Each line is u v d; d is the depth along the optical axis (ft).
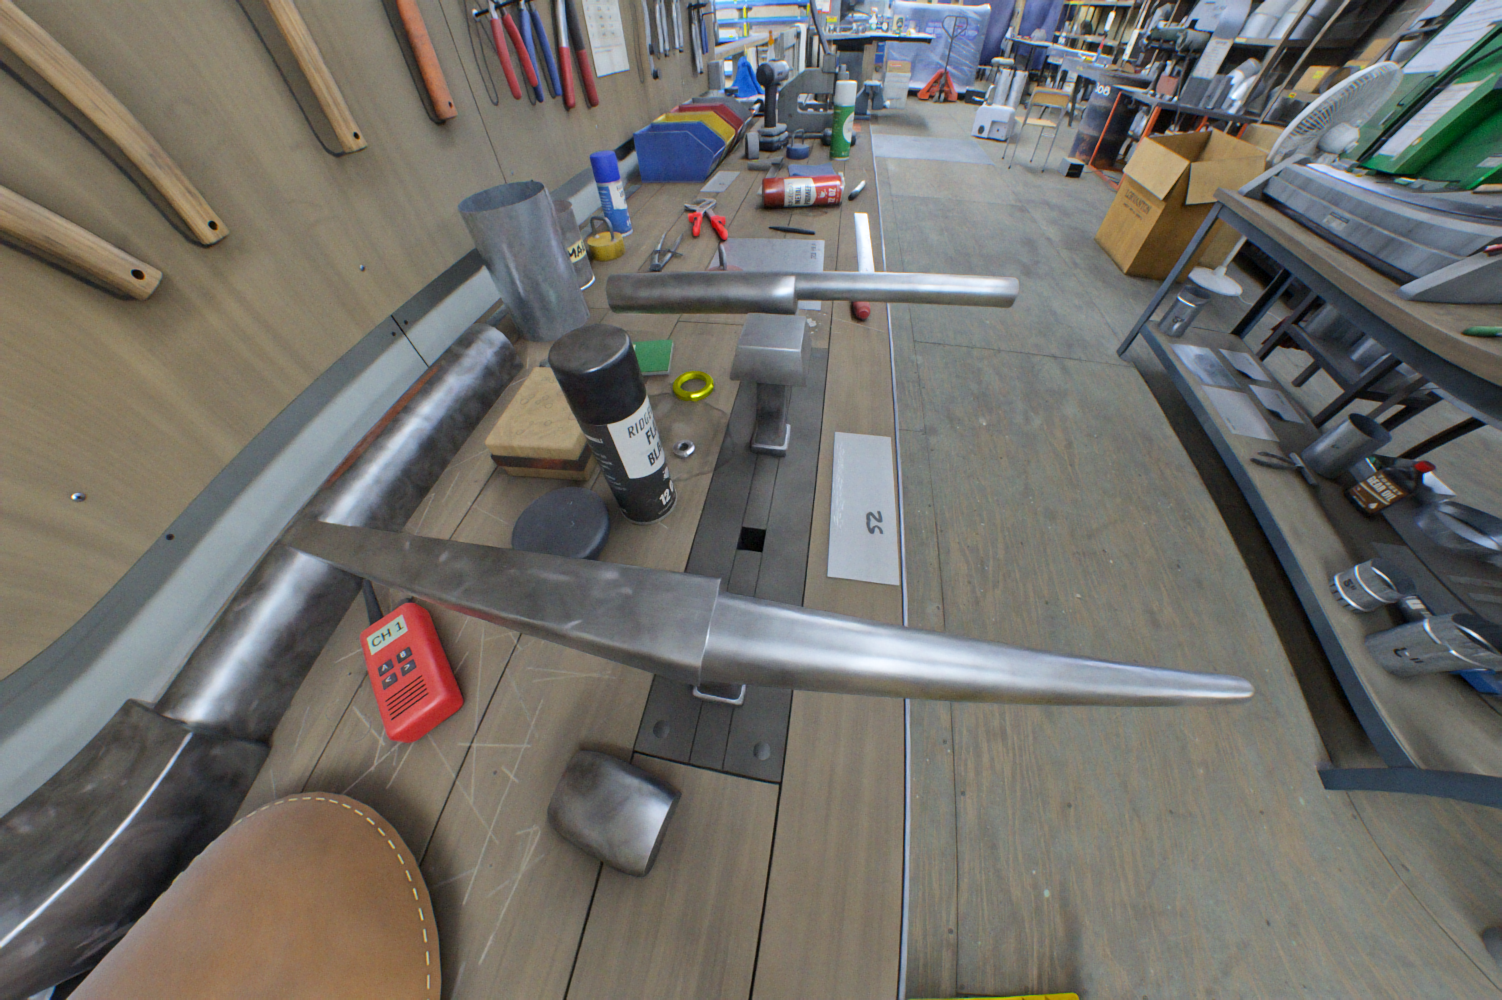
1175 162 6.836
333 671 1.134
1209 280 8.115
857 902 0.806
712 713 1.059
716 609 0.722
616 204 2.810
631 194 3.588
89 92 0.769
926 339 6.952
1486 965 2.184
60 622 0.849
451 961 0.738
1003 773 3.209
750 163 3.854
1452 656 2.393
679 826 0.909
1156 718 3.334
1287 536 3.605
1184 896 2.512
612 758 0.945
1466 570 3.457
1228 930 2.334
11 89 0.738
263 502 1.441
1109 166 13.827
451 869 0.849
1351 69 8.726
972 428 5.632
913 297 1.452
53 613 0.838
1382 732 2.498
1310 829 2.619
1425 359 2.537
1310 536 3.580
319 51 1.169
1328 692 3.231
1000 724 3.440
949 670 0.642
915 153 14.366
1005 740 3.360
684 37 4.410
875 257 2.609
